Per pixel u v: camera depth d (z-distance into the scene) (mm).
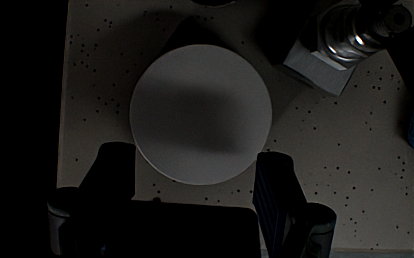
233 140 302
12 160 1113
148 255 133
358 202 350
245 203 348
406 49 219
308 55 312
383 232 352
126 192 250
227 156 303
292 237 206
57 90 1108
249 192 348
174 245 136
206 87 300
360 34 244
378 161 349
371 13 222
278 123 346
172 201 346
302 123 346
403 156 350
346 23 253
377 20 227
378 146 349
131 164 257
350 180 349
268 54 343
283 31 342
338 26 271
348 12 254
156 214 147
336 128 347
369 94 347
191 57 299
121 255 132
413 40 219
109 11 338
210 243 138
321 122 347
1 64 1101
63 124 341
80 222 207
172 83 299
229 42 342
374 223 352
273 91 344
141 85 299
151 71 299
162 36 340
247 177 347
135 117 300
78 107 341
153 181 345
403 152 350
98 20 338
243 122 302
